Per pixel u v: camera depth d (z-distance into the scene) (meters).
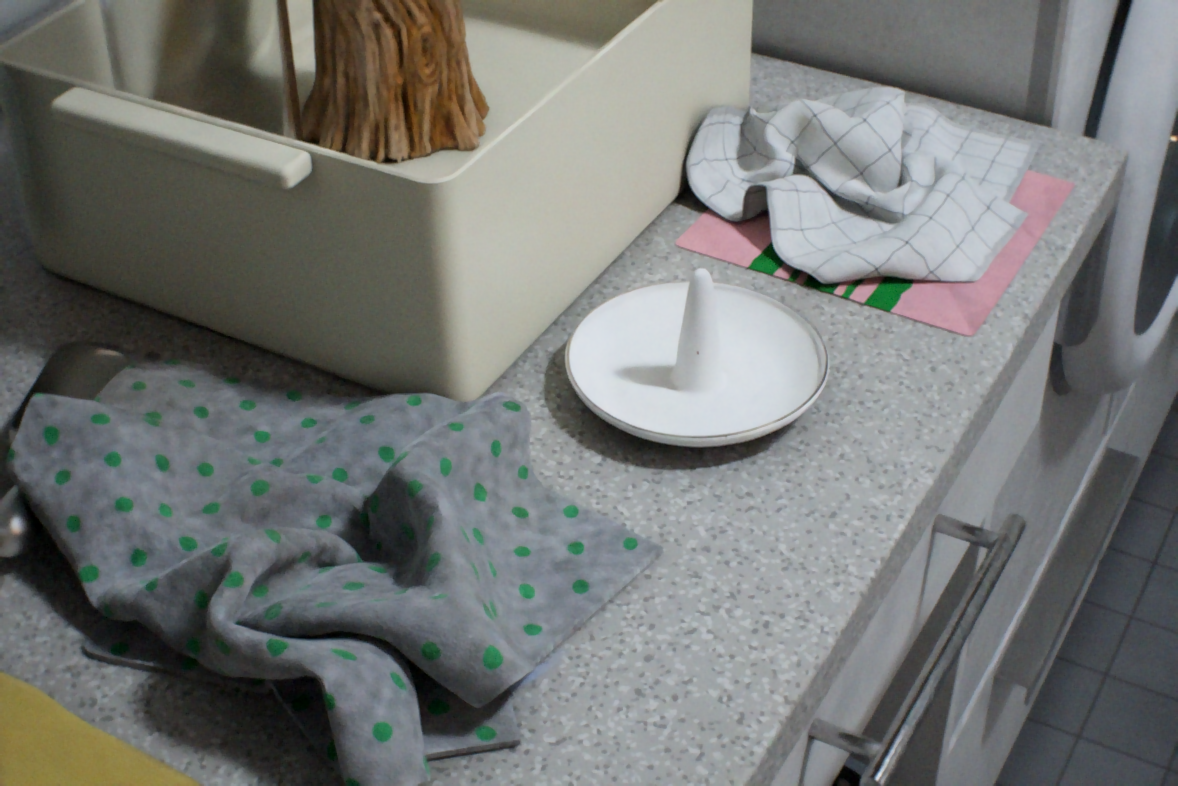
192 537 0.690
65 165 0.820
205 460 0.726
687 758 0.624
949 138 0.967
